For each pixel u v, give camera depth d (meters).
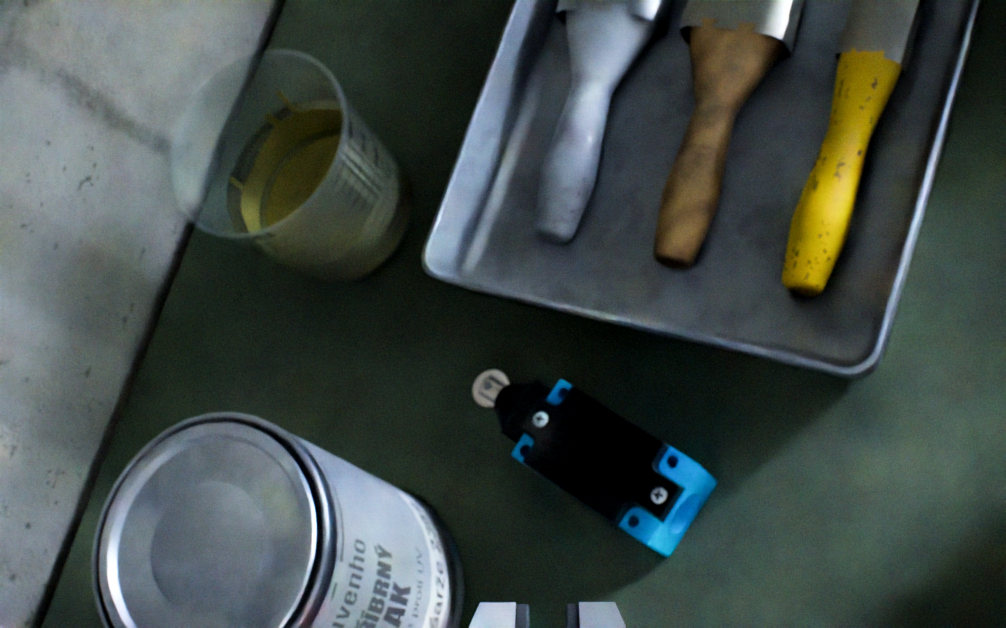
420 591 0.670
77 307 0.787
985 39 0.698
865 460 0.660
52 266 0.765
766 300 0.697
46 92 0.736
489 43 0.802
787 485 0.670
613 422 0.669
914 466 0.651
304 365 0.783
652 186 0.736
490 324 0.750
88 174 0.773
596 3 0.746
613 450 0.665
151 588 0.625
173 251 0.844
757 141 0.723
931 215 0.682
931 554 0.637
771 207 0.710
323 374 0.778
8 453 0.765
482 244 0.761
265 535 0.611
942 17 0.706
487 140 0.758
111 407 0.826
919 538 0.641
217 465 0.631
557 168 0.728
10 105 0.718
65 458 0.802
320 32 0.847
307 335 0.788
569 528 0.702
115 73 0.775
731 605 0.663
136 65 0.787
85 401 0.807
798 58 0.728
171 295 0.830
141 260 0.822
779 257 0.701
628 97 0.757
